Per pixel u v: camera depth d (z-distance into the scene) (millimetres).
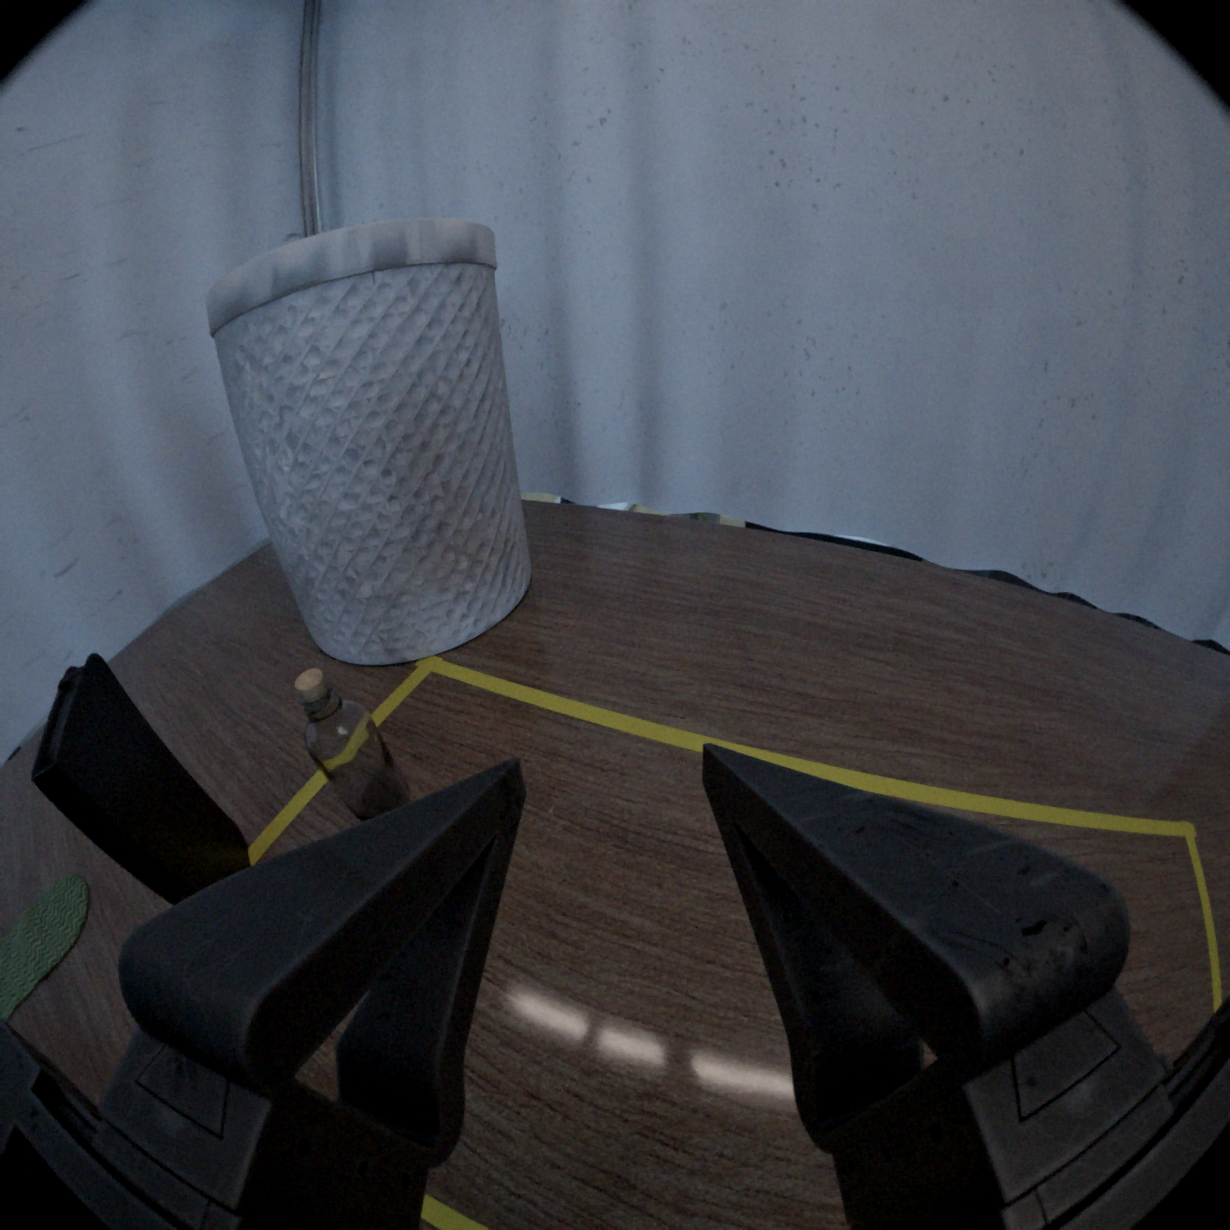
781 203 314
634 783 263
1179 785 168
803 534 593
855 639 353
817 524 501
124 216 210
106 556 363
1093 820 182
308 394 230
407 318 233
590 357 480
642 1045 147
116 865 185
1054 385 295
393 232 196
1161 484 250
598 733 295
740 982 167
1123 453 276
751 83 238
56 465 269
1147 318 181
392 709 318
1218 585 236
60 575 301
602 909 203
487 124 337
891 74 173
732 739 284
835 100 218
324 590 315
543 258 434
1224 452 176
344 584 310
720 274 390
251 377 220
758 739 282
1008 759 238
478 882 70
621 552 484
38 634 285
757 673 330
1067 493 333
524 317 493
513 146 353
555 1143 110
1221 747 169
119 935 146
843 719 288
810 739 278
